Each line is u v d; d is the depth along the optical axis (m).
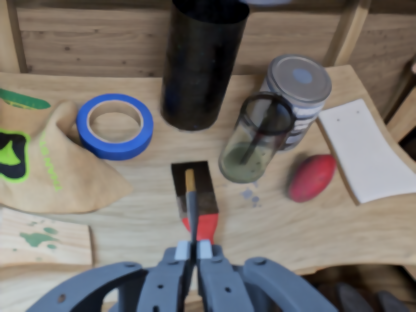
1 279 0.216
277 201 0.340
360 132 0.415
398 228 0.283
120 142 0.405
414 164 0.356
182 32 0.381
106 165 0.383
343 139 0.410
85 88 0.520
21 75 0.525
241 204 0.343
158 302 0.061
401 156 0.368
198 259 0.097
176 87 0.422
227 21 0.451
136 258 0.257
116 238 0.287
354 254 0.256
